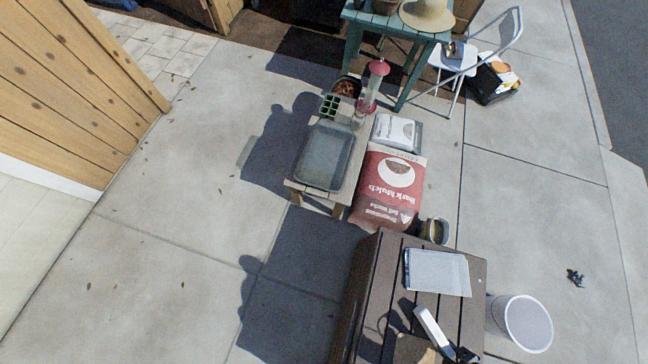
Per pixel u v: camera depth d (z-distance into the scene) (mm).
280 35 2284
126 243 1436
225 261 1425
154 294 1329
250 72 2065
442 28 1272
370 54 2232
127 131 1591
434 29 1266
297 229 1520
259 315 1312
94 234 1448
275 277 1397
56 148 1202
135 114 1598
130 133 1612
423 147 1821
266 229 1512
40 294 1296
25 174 1105
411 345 815
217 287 1361
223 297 1341
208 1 1952
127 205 1534
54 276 1338
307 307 1339
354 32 1432
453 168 1756
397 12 1334
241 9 2434
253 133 1805
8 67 938
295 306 1339
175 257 1417
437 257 921
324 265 1437
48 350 1190
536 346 1103
